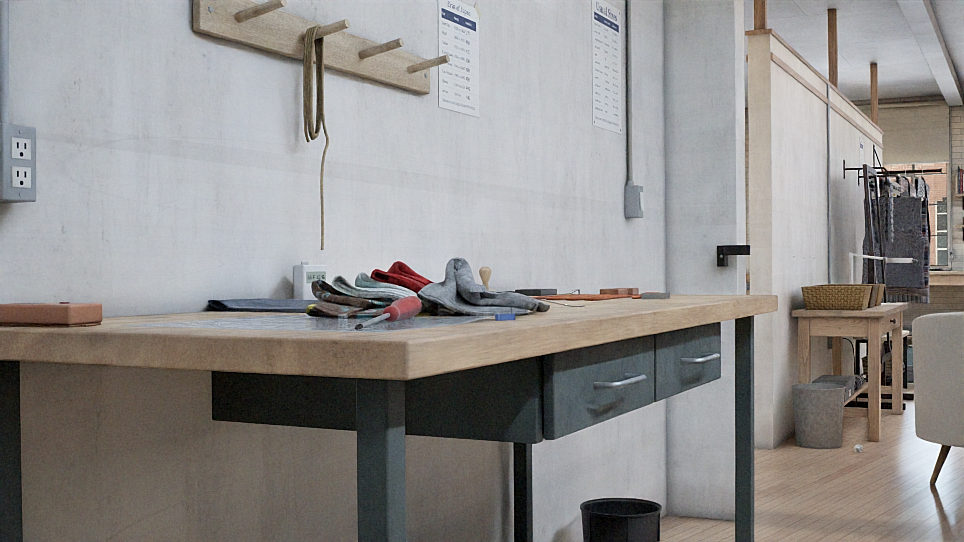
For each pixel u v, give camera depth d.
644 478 4.043
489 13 2.897
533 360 1.505
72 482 1.625
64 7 1.614
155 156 1.786
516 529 2.944
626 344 1.780
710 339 2.248
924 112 12.167
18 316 1.409
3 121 1.494
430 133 2.610
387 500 1.159
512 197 3.021
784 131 6.094
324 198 2.217
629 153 3.866
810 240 6.805
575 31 3.446
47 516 1.582
